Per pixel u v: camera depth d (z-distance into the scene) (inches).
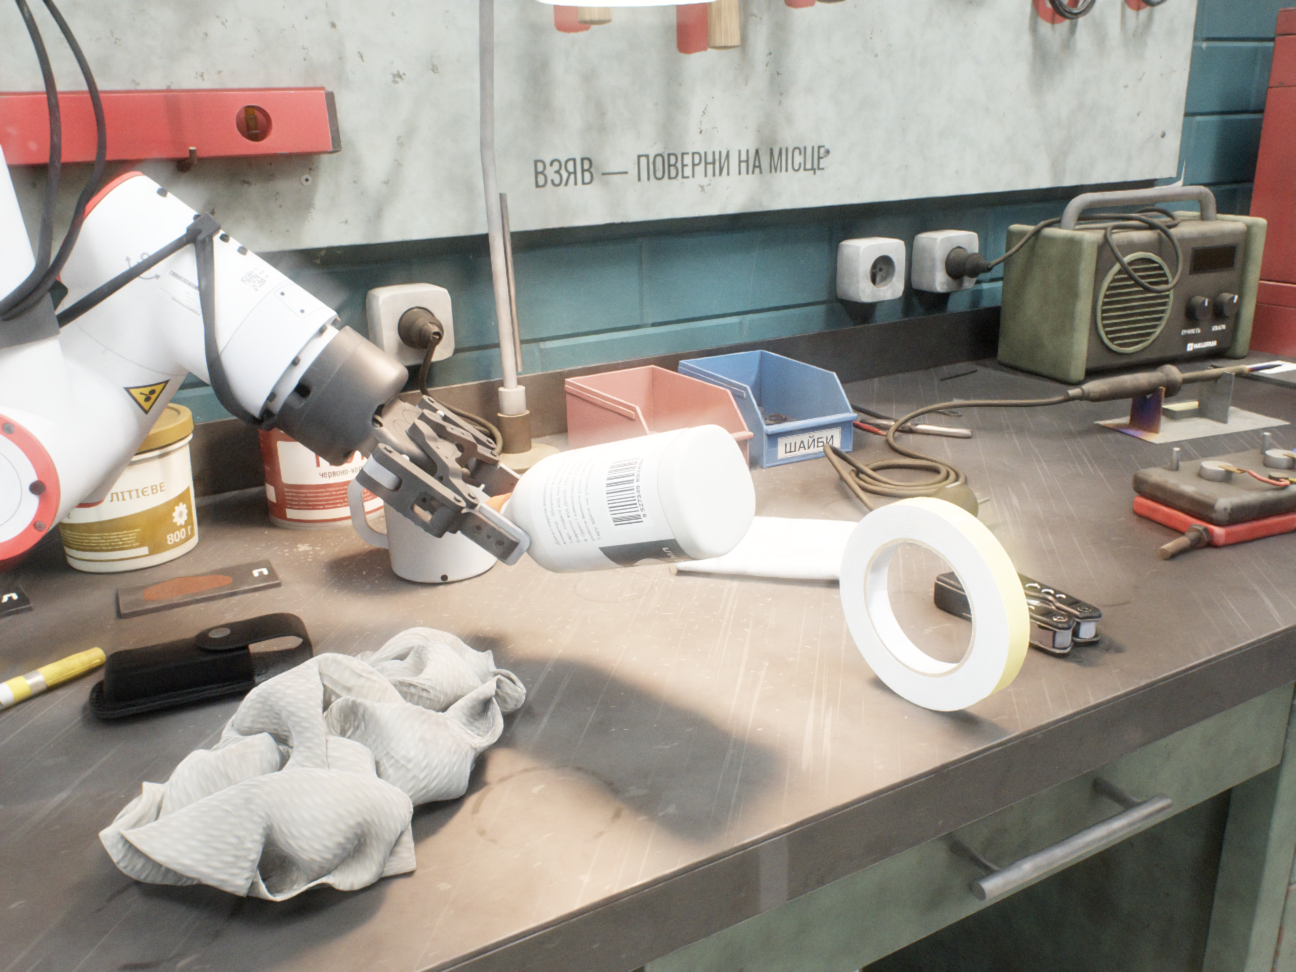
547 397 46.86
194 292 24.61
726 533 24.27
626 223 46.91
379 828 19.62
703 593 31.56
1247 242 55.41
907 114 51.09
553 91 42.44
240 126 37.35
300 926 18.99
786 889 21.75
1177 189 55.13
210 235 24.75
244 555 35.29
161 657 26.01
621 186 44.91
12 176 34.54
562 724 25.02
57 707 26.38
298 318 25.33
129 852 19.11
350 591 32.38
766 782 22.66
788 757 23.50
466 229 42.19
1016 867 26.19
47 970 18.16
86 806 22.51
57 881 20.30
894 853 23.11
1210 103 63.18
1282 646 28.73
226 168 37.50
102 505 33.29
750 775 22.91
